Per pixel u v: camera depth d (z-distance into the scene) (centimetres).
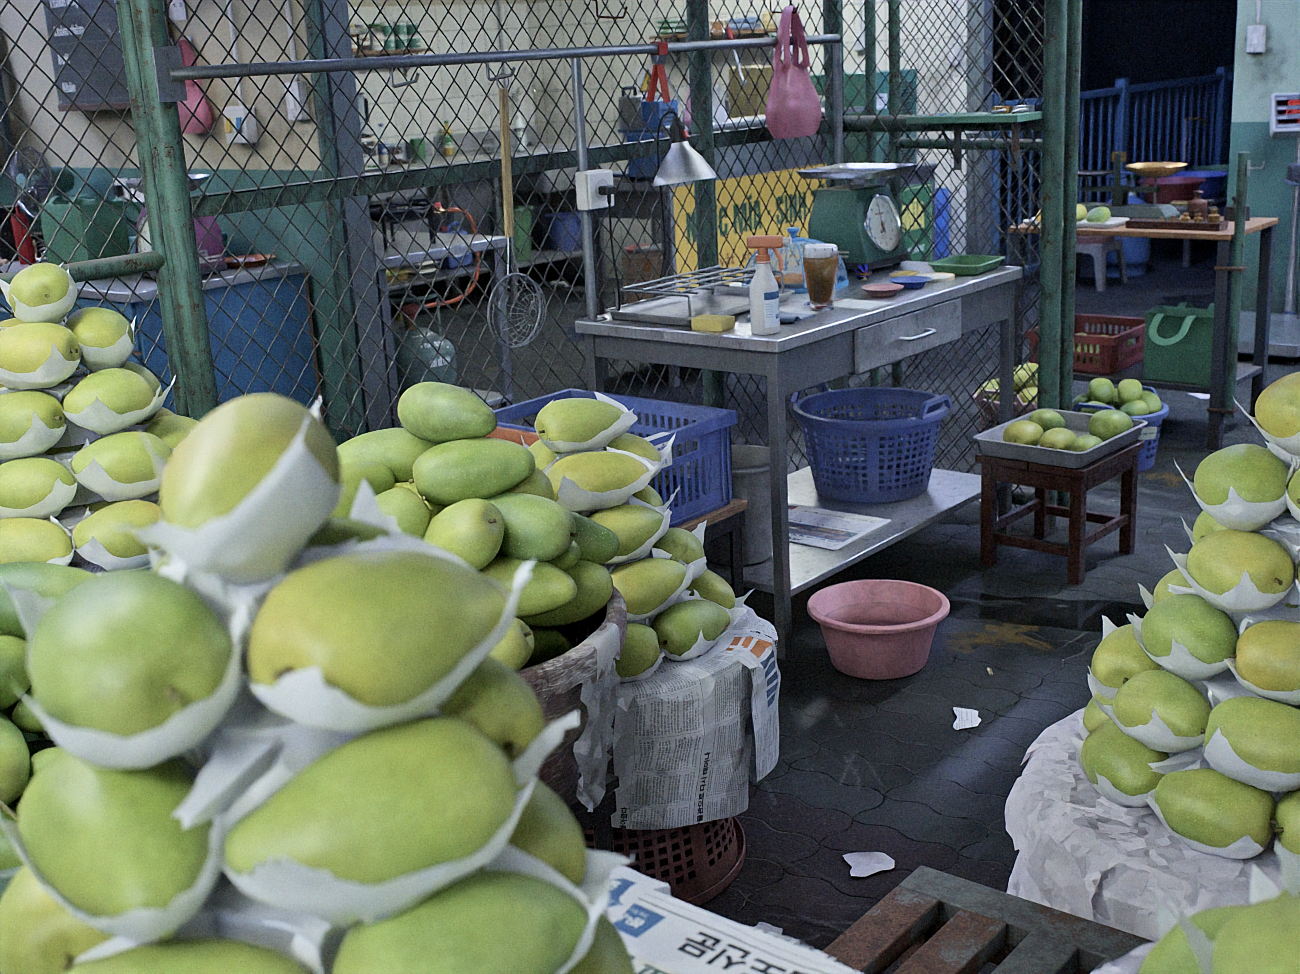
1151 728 185.1
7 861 157.5
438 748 79.7
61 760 82.5
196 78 283.5
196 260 293.9
